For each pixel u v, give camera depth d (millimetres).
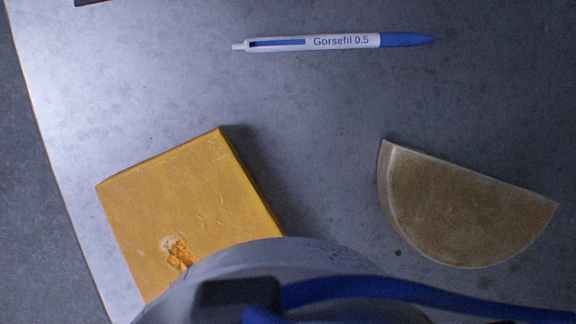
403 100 306
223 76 292
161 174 261
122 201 261
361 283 66
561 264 340
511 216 295
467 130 314
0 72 1062
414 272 327
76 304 1172
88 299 1174
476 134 315
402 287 70
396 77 304
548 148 323
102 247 301
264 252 118
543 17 307
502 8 303
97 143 291
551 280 341
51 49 278
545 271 339
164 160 260
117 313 309
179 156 260
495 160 320
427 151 314
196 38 287
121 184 259
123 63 285
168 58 287
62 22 277
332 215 314
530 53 311
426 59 304
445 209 290
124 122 290
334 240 317
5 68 1062
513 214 295
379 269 124
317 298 62
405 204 288
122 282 306
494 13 303
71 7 276
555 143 323
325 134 305
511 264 335
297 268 78
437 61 305
